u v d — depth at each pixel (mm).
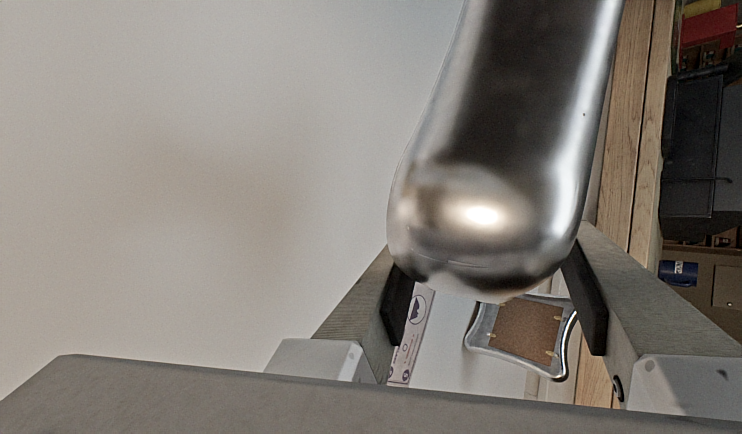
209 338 236
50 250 174
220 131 232
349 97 316
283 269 276
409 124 385
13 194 163
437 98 56
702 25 1102
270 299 270
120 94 191
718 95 860
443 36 424
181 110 214
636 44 864
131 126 196
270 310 270
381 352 61
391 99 360
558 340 445
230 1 232
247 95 245
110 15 185
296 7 269
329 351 50
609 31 53
